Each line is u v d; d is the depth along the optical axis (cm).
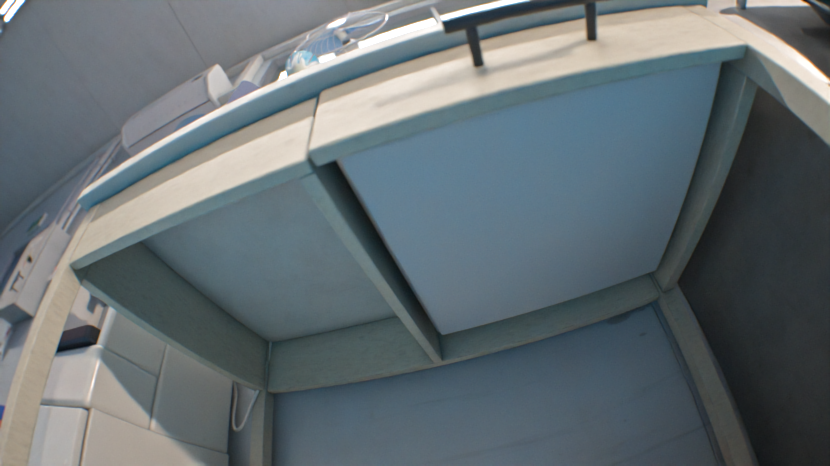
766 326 32.8
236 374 54.7
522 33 29.1
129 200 32.5
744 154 32.4
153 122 181.6
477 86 24.7
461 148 28.7
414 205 32.8
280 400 63.9
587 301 56.3
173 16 191.9
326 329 65.8
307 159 25.6
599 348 54.9
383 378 62.3
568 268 44.5
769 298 32.0
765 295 32.7
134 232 27.7
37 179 251.0
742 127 27.5
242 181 26.2
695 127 29.4
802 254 25.6
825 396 21.5
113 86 214.6
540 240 39.2
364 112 26.5
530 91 23.8
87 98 213.6
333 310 60.9
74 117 221.0
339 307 60.4
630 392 48.6
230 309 57.5
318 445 56.4
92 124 231.5
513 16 23.7
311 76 31.0
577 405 50.2
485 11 23.4
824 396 21.6
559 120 27.7
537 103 26.3
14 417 16.8
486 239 37.7
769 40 25.7
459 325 51.7
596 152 30.6
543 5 23.0
